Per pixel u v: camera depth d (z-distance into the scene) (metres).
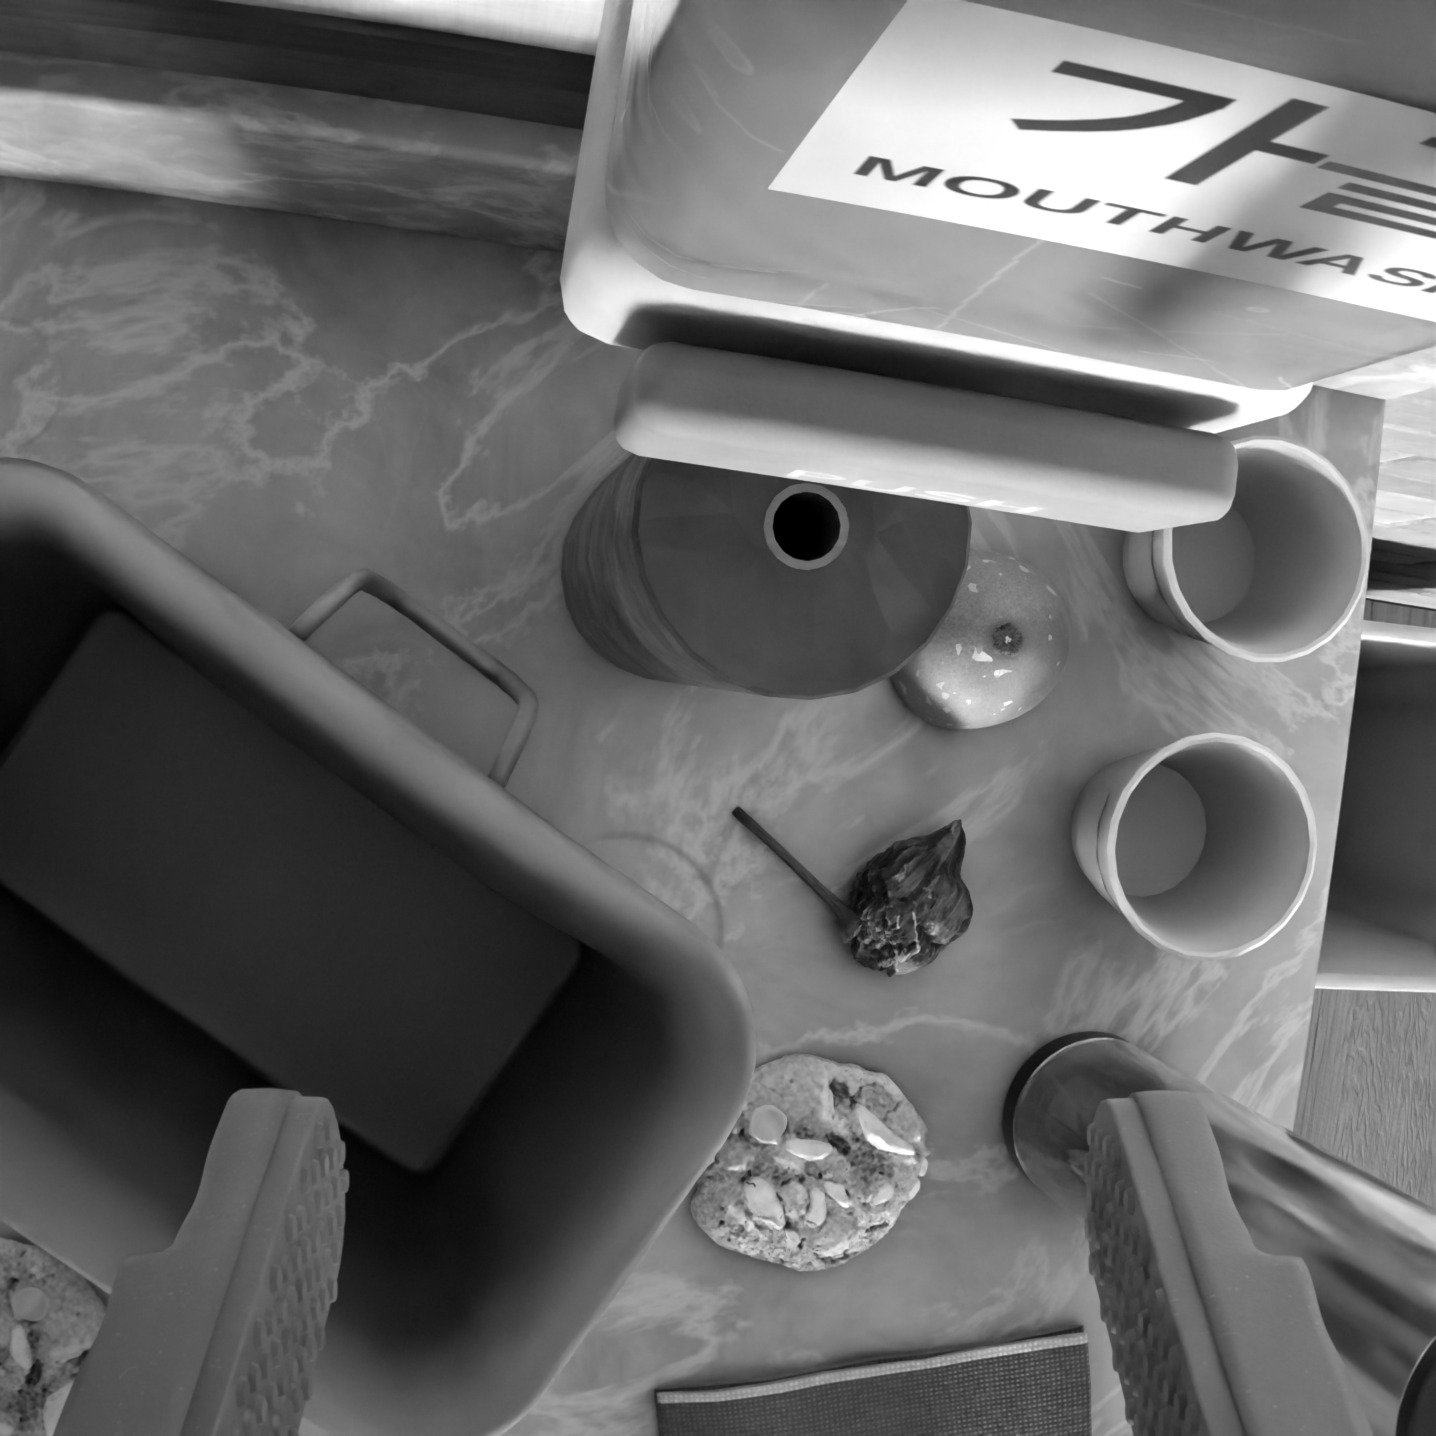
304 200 0.487
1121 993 0.554
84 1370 0.162
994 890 0.546
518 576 0.519
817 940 0.536
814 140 0.154
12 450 0.491
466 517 0.517
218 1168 0.194
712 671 0.330
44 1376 0.479
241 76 0.415
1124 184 0.154
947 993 0.543
